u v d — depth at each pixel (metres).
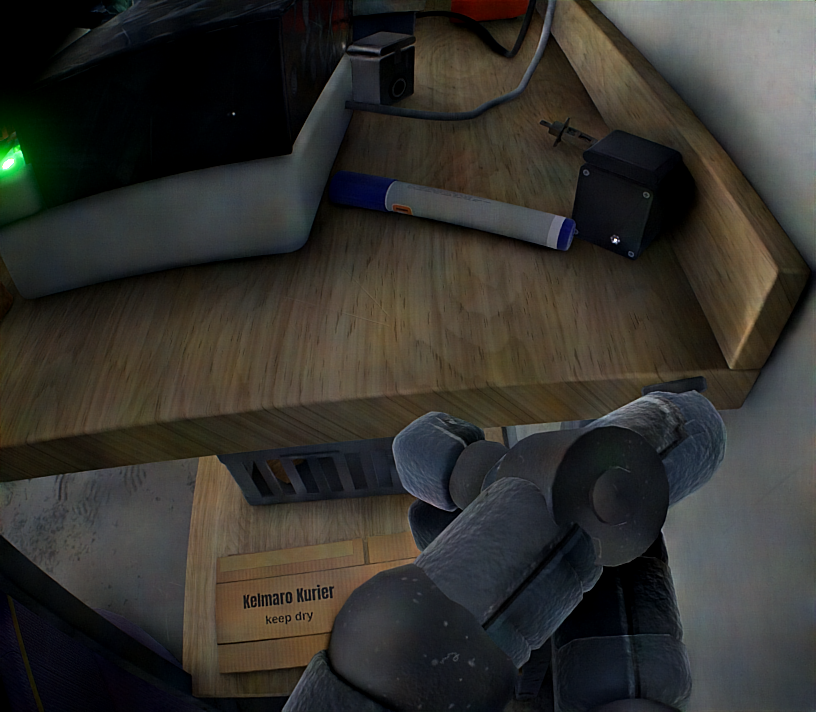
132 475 1.084
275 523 0.873
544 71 0.440
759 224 0.231
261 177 0.218
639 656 0.077
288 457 0.782
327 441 0.245
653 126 0.306
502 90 0.405
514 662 0.068
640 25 0.347
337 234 0.280
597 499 0.072
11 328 0.216
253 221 0.235
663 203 0.286
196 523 0.844
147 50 0.145
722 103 0.267
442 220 0.288
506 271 0.279
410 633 0.060
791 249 0.224
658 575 0.088
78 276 0.222
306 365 0.231
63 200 0.183
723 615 0.339
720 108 0.270
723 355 0.269
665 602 0.084
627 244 0.290
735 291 0.248
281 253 0.268
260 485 0.897
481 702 0.063
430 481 0.112
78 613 0.447
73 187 0.180
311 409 0.225
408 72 0.364
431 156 0.333
